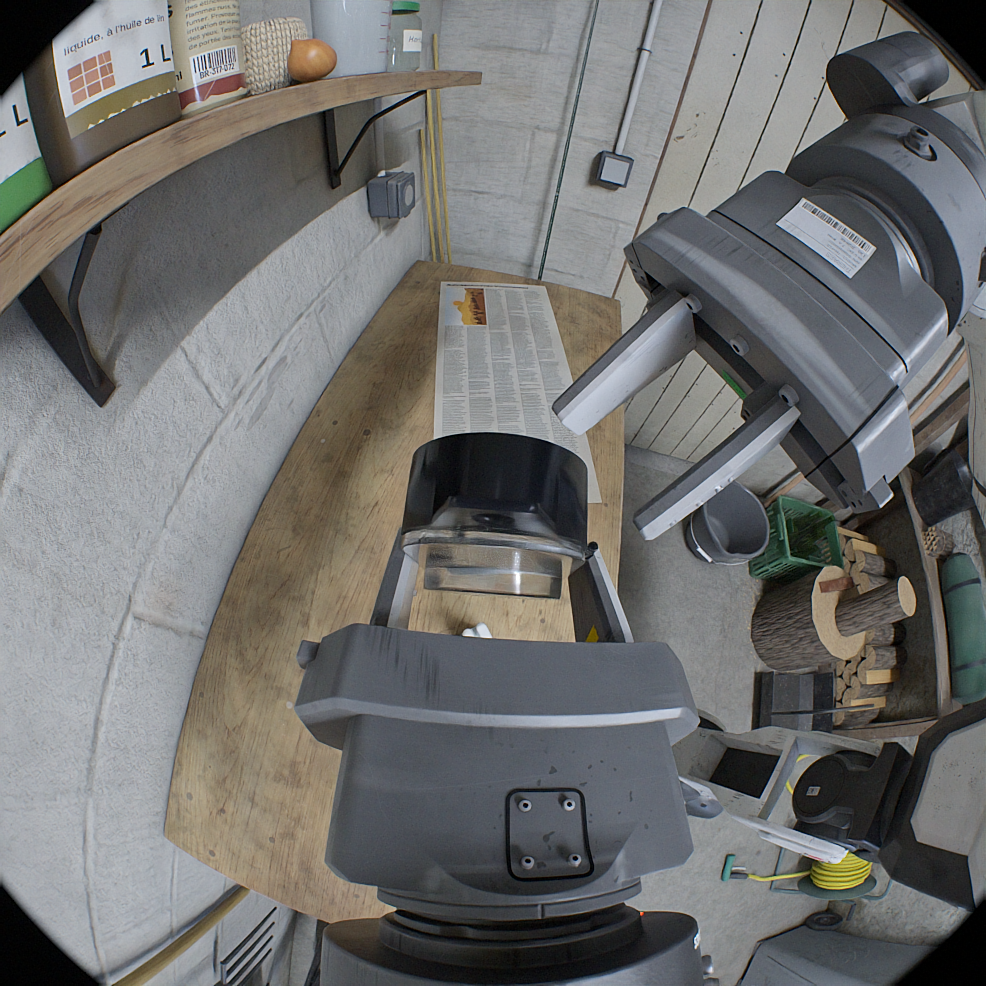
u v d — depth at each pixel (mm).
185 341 294
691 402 1388
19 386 120
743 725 1134
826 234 70
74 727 167
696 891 784
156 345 257
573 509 90
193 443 348
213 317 322
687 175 692
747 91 434
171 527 331
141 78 54
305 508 514
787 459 1395
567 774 70
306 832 305
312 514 511
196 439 352
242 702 373
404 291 789
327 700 75
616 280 962
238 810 299
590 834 58
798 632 1064
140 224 180
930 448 1005
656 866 51
